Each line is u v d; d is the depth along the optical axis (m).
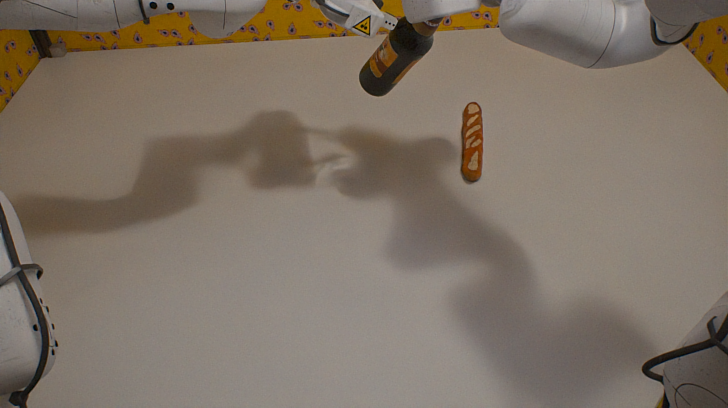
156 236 1.007
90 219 1.048
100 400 0.782
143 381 0.800
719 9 0.432
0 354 0.495
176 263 0.959
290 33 1.510
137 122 1.271
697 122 1.170
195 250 0.978
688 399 0.461
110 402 0.779
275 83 1.362
